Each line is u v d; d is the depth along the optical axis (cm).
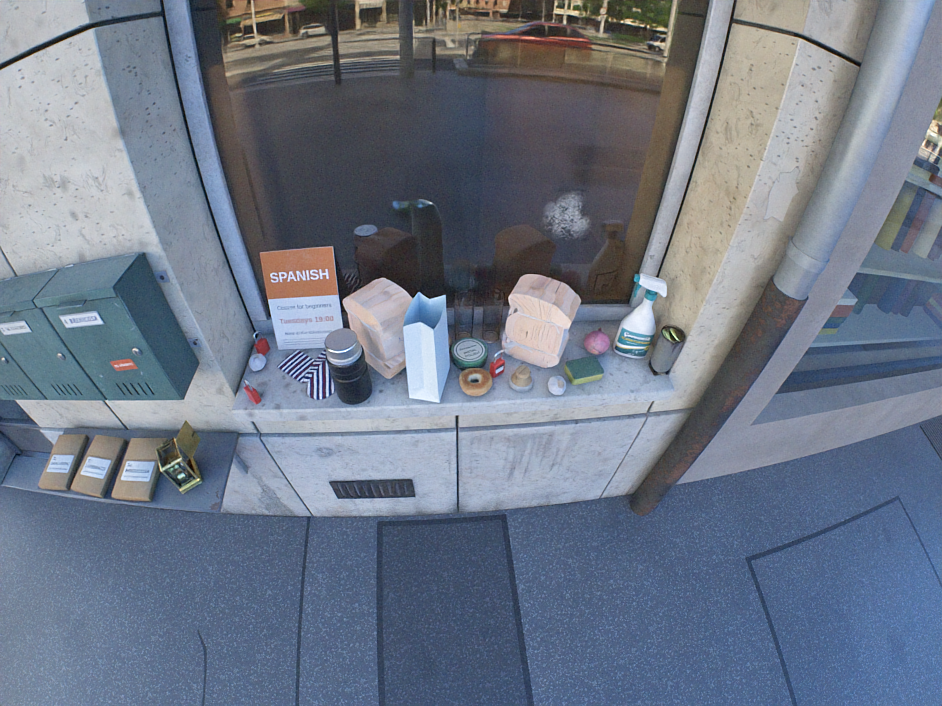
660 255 114.4
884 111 48.9
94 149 51.3
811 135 64.9
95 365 72.1
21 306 56.0
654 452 148.4
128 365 73.6
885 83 45.7
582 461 145.2
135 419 106.5
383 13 69.4
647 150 165.7
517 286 105.7
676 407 130.2
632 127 176.0
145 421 107.6
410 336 90.8
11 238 56.7
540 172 238.9
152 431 108.1
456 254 223.9
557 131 220.6
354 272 224.0
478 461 136.4
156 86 58.2
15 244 58.0
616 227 207.8
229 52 68.3
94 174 54.5
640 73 159.0
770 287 87.5
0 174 46.6
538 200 252.6
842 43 49.7
